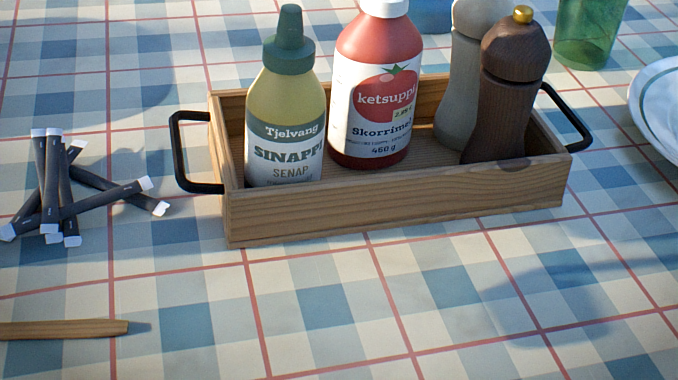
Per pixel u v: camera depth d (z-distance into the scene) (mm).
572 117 693
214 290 556
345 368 509
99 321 520
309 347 521
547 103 794
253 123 579
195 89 767
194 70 796
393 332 536
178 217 615
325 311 547
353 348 523
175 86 769
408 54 630
